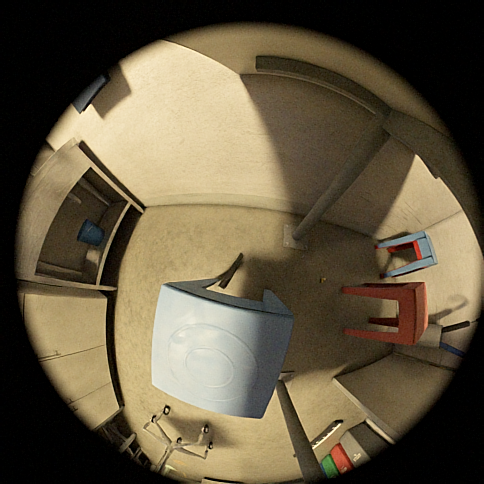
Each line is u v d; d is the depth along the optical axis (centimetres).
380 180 27.7
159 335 13.3
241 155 39.2
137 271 59.5
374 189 34.0
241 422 28.3
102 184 37.1
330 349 47.6
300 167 40.3
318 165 36.5
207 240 67.5
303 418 27.7
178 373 11.3
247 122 24.3
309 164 37.5
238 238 68.2
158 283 58.1
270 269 63.0
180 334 13.8
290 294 58.9
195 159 40.5
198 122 22.9
